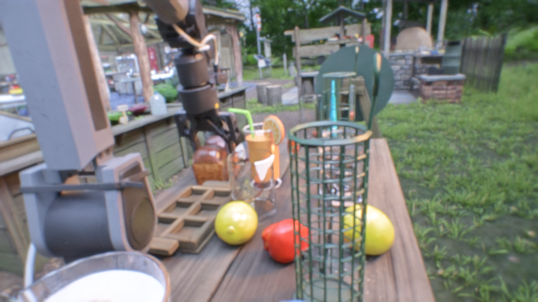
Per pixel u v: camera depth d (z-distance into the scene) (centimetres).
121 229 22.9
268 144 55.3
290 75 1400.4
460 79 472.3
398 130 338.9
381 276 33.8
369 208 36.0
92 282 16.8
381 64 172.8
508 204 180.3
